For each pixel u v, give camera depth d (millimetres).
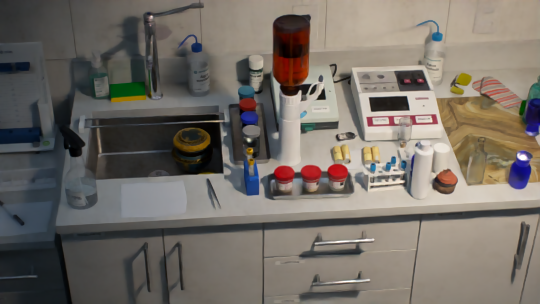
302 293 2788
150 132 3012
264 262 2698
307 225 2630
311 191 2619
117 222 2519
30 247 2672
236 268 2702
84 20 2929
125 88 3008
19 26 2919
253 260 2690
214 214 2548
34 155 2986
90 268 2648
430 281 2810
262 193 2623
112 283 2690
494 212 2668
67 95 3085
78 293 2701
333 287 2786
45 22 2920
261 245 2658
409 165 2638
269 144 2809
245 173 2654
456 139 2836
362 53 3075
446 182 2602
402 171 2615
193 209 2564
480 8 3026
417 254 2738
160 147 3051
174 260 2660
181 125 3007
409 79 2932
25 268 2758
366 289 2804
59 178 2892
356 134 2854
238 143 2808
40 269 2766
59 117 3110
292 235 2647
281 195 2585
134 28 2962
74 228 2516
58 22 2924
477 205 2606
